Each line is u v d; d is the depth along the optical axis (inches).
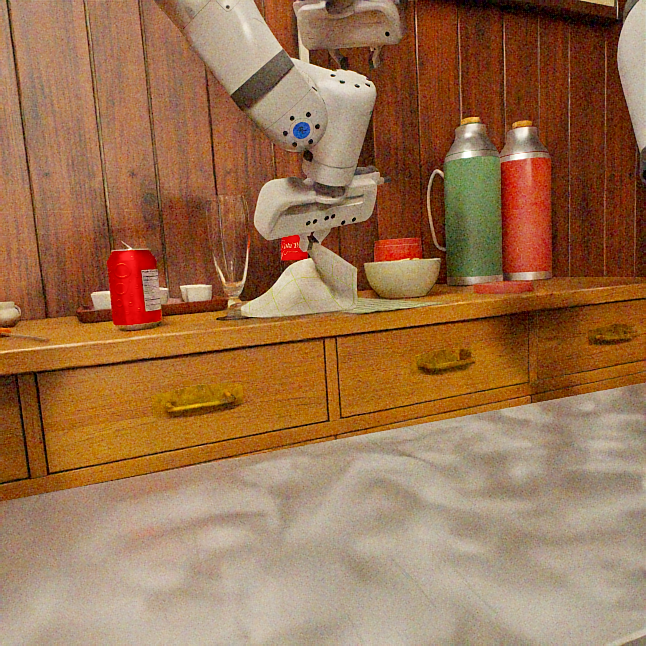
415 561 12.39
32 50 38.20
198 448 26.64
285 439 28.53
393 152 50.85
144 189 42.12
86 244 40.76
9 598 11.91
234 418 27.27
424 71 51.46
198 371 26.30
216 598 11.46
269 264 46.88
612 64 61.49
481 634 9.89
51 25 38.54
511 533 13.36
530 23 56.11
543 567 11.85
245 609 11.03
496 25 54.42
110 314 33.03
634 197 64.96
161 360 25.53
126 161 41.40
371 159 50.03
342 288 31.09
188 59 42.60
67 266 40.36
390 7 32.01
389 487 16.47
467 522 14.04
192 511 15.65
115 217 41.44
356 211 30.94
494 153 45.42
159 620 10.85
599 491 15.34
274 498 16.19
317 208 28.99
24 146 38.56
